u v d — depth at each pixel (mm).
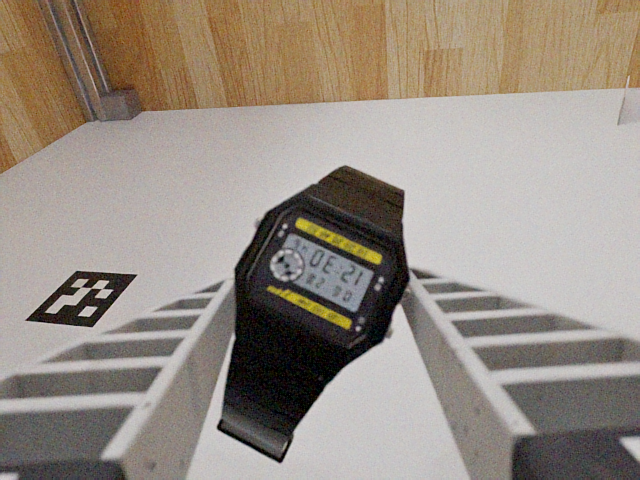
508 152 464
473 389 62
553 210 369
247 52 649
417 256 341
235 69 666
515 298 91
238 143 572
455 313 85
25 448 63
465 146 487
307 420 238
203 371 84
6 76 587
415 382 249
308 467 217
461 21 571
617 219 349
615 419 62
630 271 301
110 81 718
